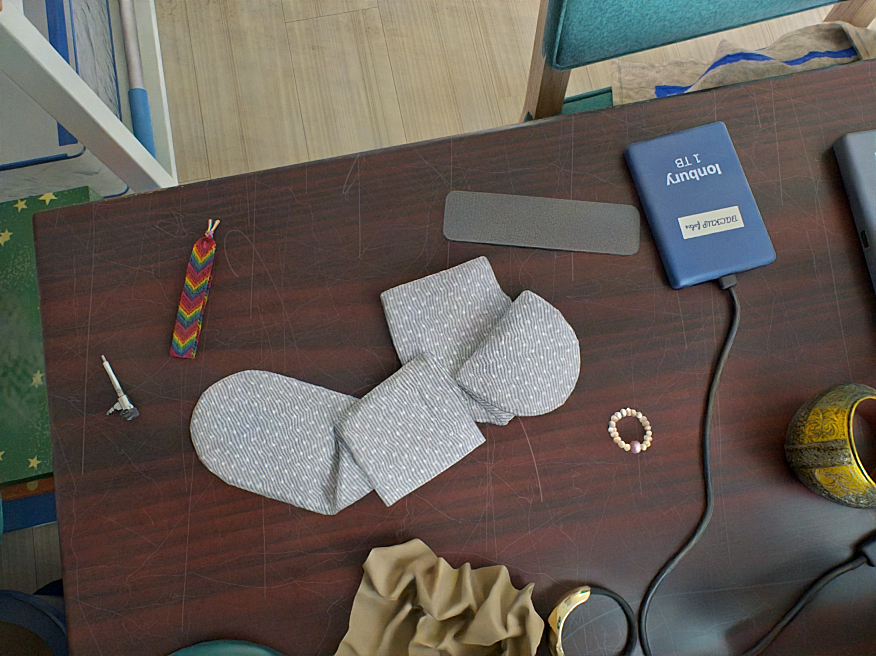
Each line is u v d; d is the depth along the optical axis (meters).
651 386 0.475
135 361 0.475
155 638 0.438
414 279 0.489
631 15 0.659
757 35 1.380
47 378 0.473
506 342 0.460
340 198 0.501
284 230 0.496
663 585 0.448
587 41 0.682
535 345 0.464
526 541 0.453
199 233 0.495
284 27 1.372
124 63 1.141
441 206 0.501
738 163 0.495
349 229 0.496
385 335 0.480
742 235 0.483
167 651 0.436
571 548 0.452
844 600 0.447
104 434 0.464
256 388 0.468
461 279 0.471
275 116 1.331
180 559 0.448
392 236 0.496
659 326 0.484
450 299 0.472
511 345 0.460
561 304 0.487
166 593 0.444
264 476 0.456
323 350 0.478
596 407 0.472
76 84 0.783
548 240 0.495
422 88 1.347
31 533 1.166
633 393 0.474
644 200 0.493
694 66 0.824
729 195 0.490
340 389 0.472
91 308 0.482
